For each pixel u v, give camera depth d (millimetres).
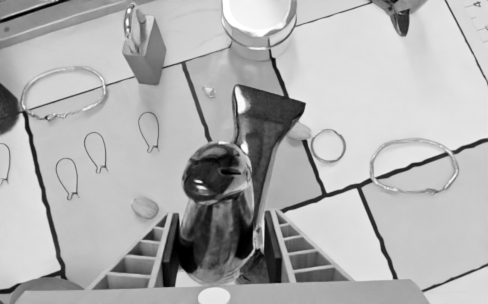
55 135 374
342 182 367
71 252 351
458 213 362
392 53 395
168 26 401
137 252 132
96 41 397
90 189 363
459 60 395
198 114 380
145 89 385
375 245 355
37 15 388
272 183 366
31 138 373
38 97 383
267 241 148
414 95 386
